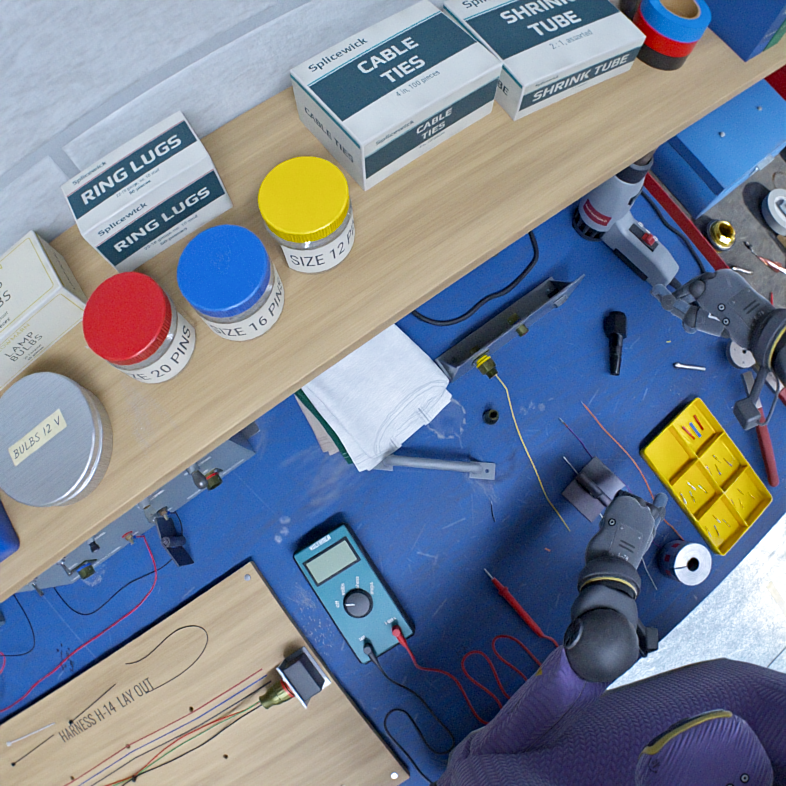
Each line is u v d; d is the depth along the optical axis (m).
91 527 0.365
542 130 0.443
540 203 0.426
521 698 0.517
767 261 1.018
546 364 0.809
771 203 1.016
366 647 0.660
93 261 0.414
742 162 0.944
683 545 0.694
